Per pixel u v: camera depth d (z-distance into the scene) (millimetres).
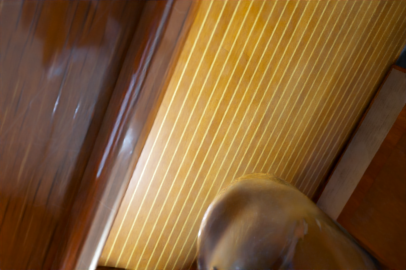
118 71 101
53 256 118
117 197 97
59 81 93
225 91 1226
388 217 1491
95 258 103
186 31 86
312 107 1517
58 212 111
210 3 1045
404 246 1406
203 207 1439
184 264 1542
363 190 1628
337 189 1752
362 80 1619
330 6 1305
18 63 86
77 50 92
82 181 104
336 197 1746
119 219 1235
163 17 81
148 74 85
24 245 110
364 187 1627
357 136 1728
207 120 1242
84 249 99
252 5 1125
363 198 1618
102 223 98
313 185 1806
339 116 1652
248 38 1175
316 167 1745
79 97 98
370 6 1420
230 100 1256
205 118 1233
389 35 1572
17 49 85
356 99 1662
